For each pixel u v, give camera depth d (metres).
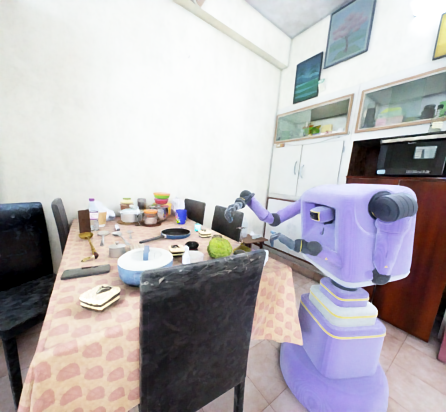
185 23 1.811
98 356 0.472
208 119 2.131
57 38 1.344
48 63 1.340
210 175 2.279
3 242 1.059
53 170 1.458
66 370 0.439
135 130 1.731
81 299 0.535
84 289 0.639
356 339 0.940
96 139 1.577
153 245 1.085
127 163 1.742
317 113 2.476
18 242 1.116
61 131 1.444
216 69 2.078
